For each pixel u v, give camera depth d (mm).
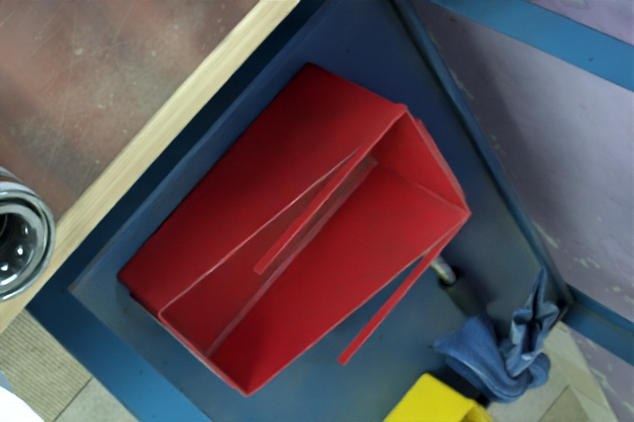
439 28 1274
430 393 1299
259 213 943
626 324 1374
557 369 2134
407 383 1309
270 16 676
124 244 973
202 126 970
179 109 663
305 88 997
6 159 605
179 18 638
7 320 646
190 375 1086
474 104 1387
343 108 965
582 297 1415
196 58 657
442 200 1064
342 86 979
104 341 888
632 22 960
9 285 525
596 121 1175
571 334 1907
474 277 1306
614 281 1539
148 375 853
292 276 1090
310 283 1078
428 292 1263
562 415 2220
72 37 600
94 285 971
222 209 963
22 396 1370
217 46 664
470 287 1260
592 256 1523
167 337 1048
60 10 589
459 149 1197
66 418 1429
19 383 1360
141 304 967
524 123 1321
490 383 1316
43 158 620
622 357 1376
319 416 1233
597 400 2122
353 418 1272
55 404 1408
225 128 991
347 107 964
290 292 1082
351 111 960
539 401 2141
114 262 974
